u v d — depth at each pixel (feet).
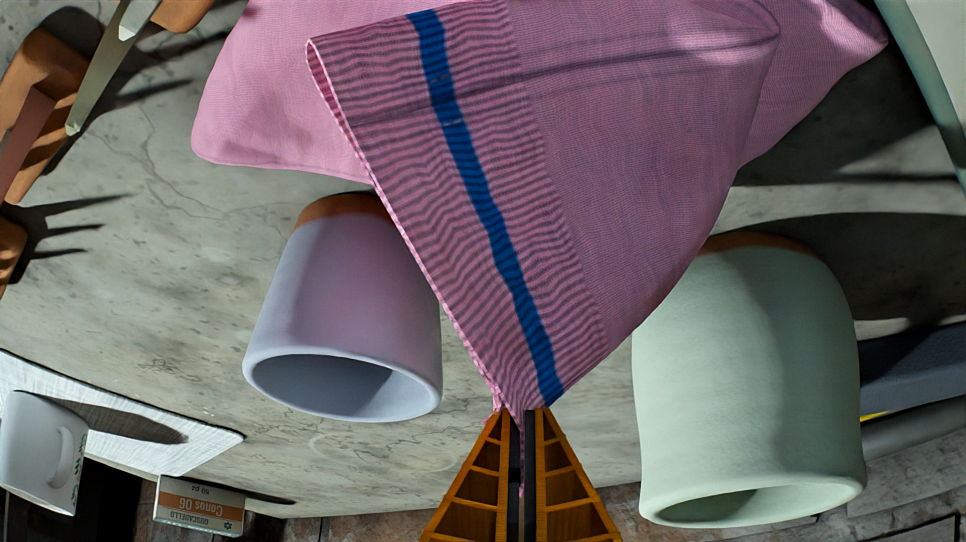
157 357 1.234
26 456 1.486
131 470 2.352
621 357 1.083
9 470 1.450
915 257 0.775
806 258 0.718
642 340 0.765
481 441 0.431
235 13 0.528
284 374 0.767
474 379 1.199
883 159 0.624
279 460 1.858
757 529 1.542
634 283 0.541
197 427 1.610
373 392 0.805
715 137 0.501
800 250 0.728
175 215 0.801
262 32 0.494
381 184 0.419
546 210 0.519
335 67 0.419
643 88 0.471
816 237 0.758
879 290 0.854
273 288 0.703
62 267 0.942
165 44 0.556
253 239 0.840
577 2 0.460
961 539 1.140
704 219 0.548
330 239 0.704
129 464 2.199
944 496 1.235
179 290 0.978
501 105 0.489
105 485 4.750
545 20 0.464
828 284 0.706
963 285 0.825
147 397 1.472
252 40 0.502
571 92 0.480
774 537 1.511
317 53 0.415
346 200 0.737
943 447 1.279
